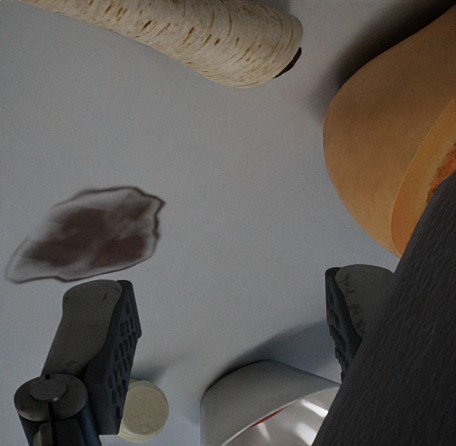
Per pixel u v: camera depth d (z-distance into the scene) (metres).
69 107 0.393
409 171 0.402
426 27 0.443
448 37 0.417
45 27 0.349
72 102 0.391
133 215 0.481
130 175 0.454
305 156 0.521
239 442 0.759
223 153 0.479
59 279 0.493
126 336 0.165
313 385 0.676
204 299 0.597
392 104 0.407
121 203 0.468
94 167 0.434
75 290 0.169
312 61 0.453
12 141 0.391
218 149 0.473
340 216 0.601
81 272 0.500
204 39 0.353
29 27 0.345
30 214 0.438
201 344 0.649
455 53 0.407
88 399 0.141
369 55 0.473
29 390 0.139
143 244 0.508
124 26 0.336
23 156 0.403
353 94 0.431
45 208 0.440
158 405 0.628
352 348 0.146
